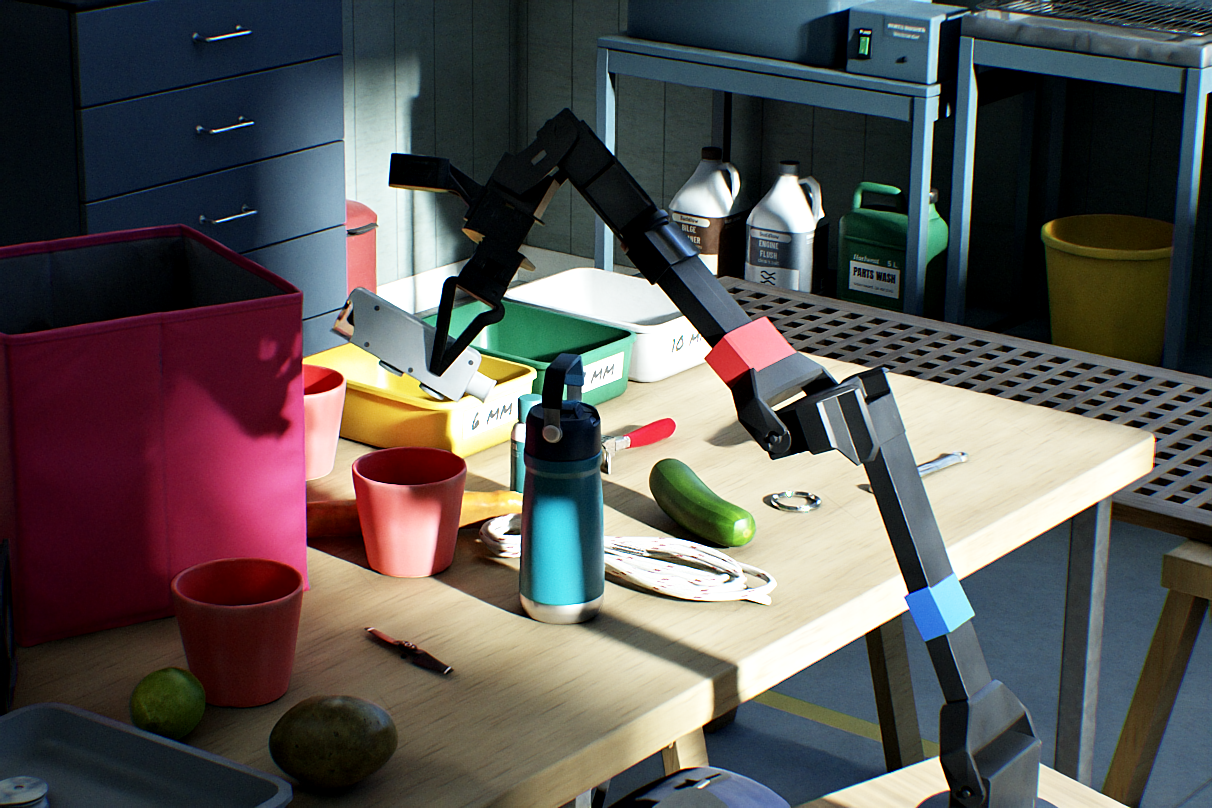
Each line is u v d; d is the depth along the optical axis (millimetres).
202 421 2358
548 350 3074
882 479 2070
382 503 2457
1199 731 4212
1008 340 3692
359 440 2841
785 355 2132
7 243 4998
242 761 2127
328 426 2719
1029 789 2124
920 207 5270
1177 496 3122
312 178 5292
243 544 2412
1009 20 5103
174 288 2604
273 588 2268
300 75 5207
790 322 3770
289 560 2439
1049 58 5065
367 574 2498
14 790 2026
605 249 5788
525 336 3091
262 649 2197
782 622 2400
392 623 2390
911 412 2959
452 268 6416
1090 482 2786
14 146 4918
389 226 6216
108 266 2566
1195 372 5295
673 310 3174
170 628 2375
